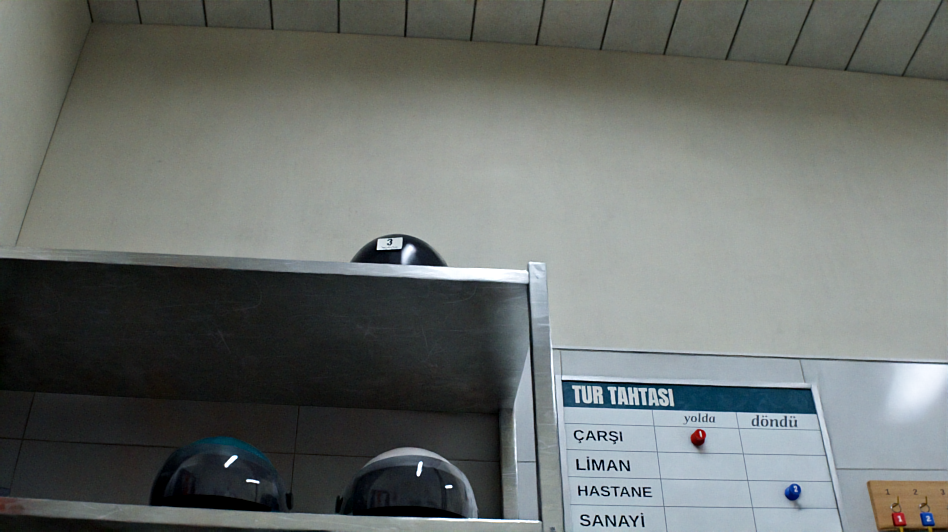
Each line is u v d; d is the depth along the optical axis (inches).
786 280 102.11
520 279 73.99
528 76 117.10
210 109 109.63
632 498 85.53
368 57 116.75
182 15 116.37
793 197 109.26
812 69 122.85
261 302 75.62
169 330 78.62
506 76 116.77
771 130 115.39
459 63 117.43
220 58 114.67
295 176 104.78
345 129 109.45
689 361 95.11
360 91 113.21
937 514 86.19
